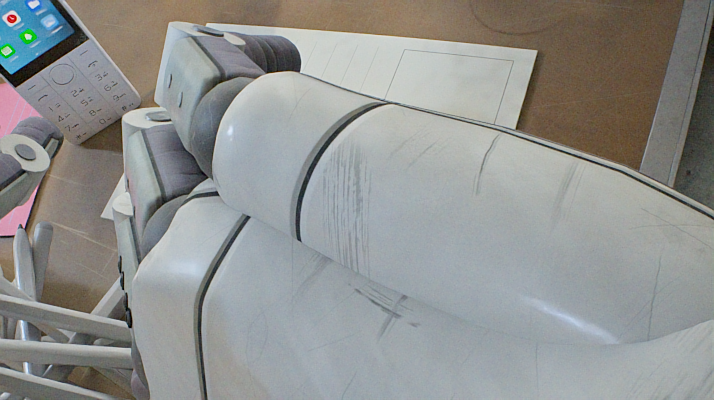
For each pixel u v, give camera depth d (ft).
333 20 1.207
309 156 0.220
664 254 0.176
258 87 0.237
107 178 1.200
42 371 0.842
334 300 0.223
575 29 1.036
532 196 0.191
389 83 1.089
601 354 0.179
